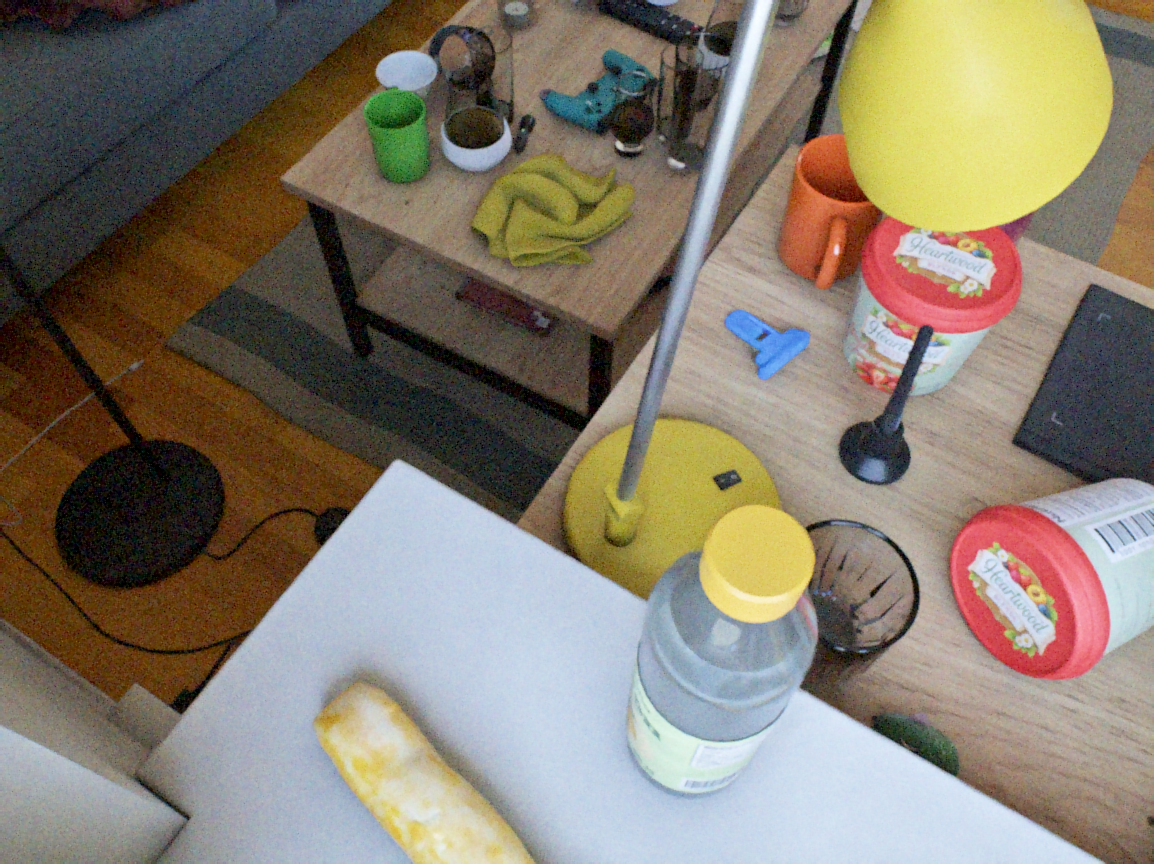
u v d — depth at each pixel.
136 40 1.459
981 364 0.763
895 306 0.661
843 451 0.709
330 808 0.463
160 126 1.578
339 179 1.296
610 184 1.261
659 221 1.262
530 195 1.248
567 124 1.362
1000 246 0.682
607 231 1.233
